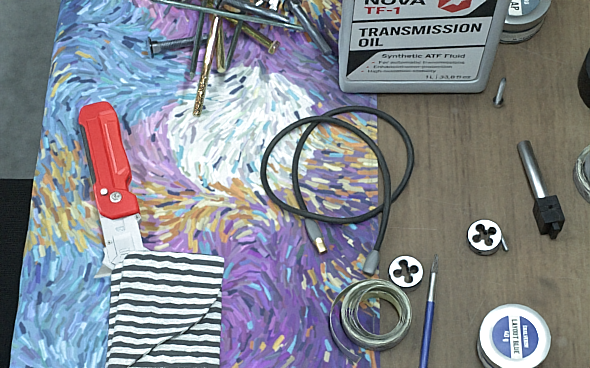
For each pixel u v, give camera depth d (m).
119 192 0.992
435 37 0.970
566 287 0.968
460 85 1.039
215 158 1.029
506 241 0.989
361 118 1.045
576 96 1.054
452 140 1.035
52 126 1.044
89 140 1.015
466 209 1.003
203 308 0.952
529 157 1.010
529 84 1.061
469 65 1.010
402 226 0.997
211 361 0.937
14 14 2.181
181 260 0.967
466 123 1.043
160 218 1.004
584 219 0.997
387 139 1.037
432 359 0.941
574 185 1.012
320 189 1.013
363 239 0.991
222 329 0.955
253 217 1.002
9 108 2.085
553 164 1.022
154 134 1.043
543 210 0.976
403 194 1.011
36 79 2.113
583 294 0.965
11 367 0.942
